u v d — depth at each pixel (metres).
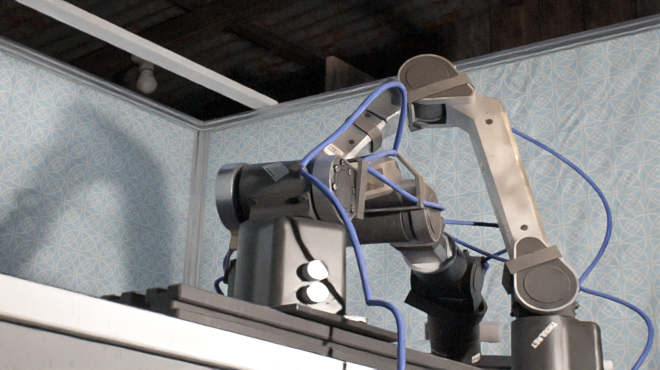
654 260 1.833
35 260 2.024
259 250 0.989
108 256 2.151
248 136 2.351
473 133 1.419
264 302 0.957
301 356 0.901
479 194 2.034
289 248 0.968
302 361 0.901
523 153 2.018
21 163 2.049
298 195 1.007
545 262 1.328
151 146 2.300
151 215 2.257
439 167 2.095
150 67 4.110
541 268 1.324
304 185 1.011
